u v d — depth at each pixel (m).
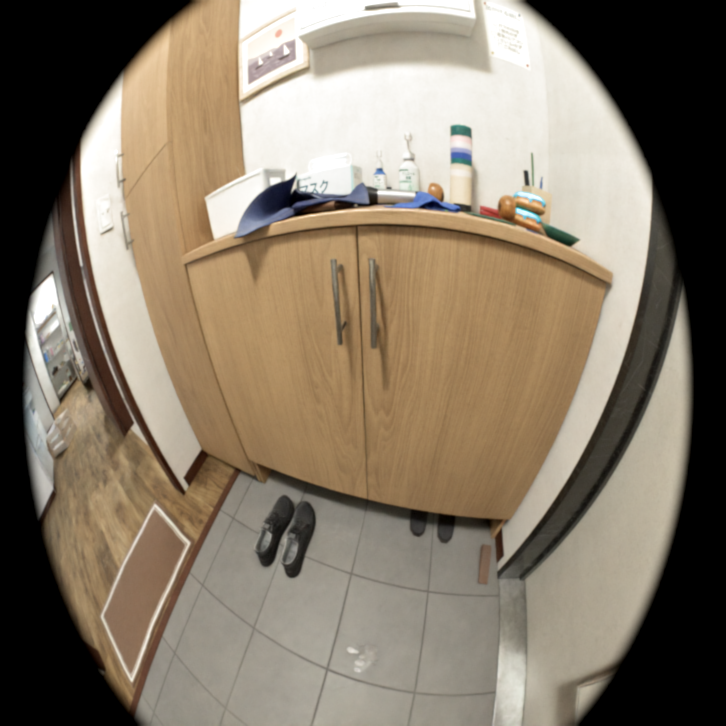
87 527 0.610
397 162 0.568
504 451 0.515
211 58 0.308
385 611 0.641
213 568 0.716
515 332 0.375
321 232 0.398
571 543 0.394
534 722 0.196
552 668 0.262
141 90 0.202
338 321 0.433
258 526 0.870
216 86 0.390
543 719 0.174
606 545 0.249
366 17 0.274
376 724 0.378
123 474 0.973
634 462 0.211
